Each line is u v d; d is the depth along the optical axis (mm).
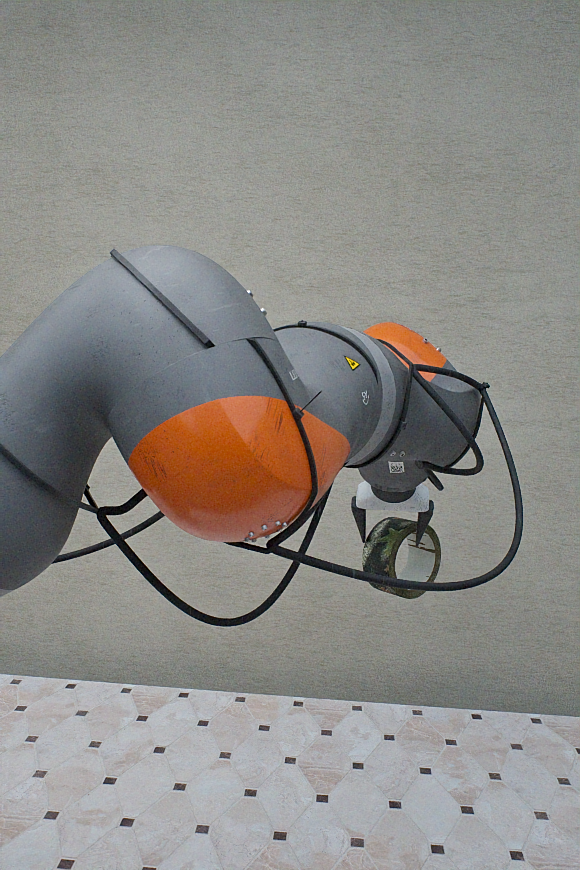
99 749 1125
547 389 1258
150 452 515
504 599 1316
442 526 1308
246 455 502
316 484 544
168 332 514
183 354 509
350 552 1329
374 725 1220
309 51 1214
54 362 532
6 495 525
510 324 1248
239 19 1217
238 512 518
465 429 749
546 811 1020
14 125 1274
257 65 1225
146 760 1102
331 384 633
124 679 1404
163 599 1374
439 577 1321
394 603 1336
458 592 1322
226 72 1231
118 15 1233
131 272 537
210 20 1221
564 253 1224
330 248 1257
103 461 1346
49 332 538
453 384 864
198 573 1361
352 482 1311
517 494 764
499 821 997
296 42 1214
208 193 1262
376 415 697
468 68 1196
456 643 1336
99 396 534
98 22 1237
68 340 533
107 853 911
